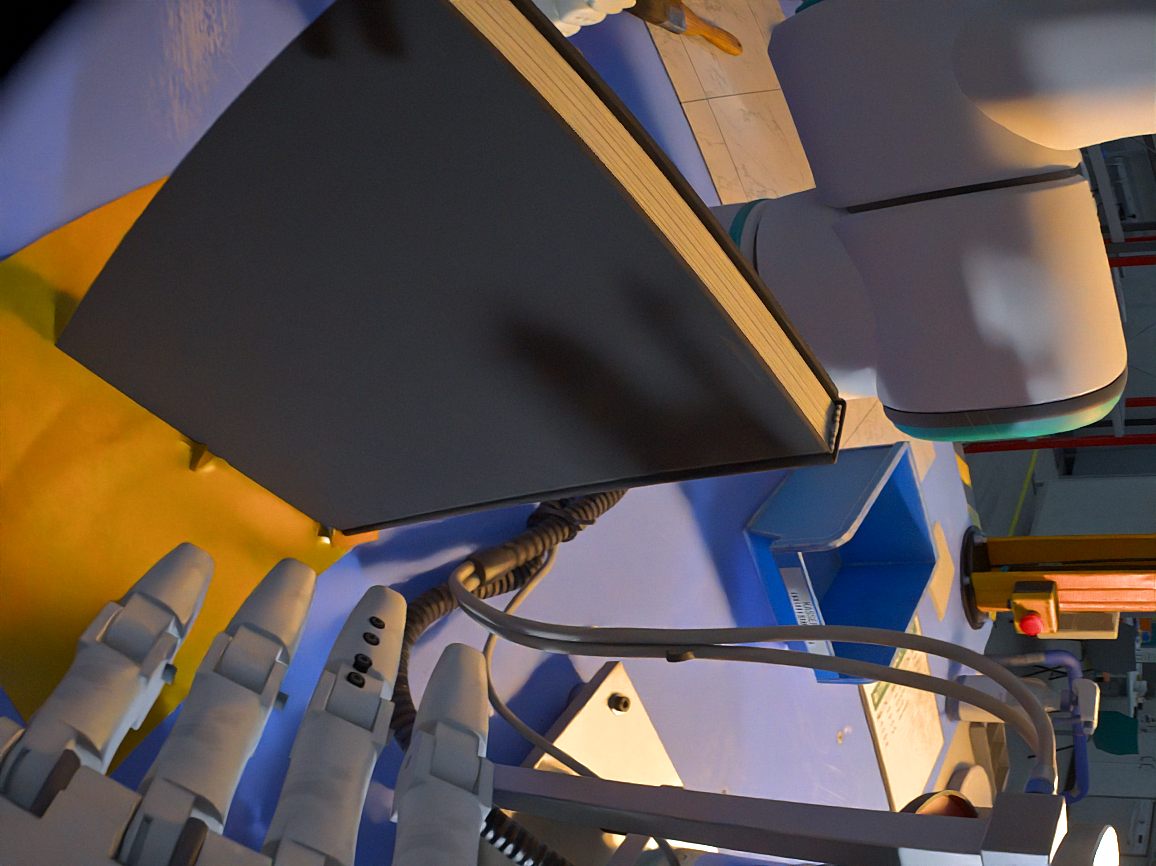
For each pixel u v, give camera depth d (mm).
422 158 177
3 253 246
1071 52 366
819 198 559
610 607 650
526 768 491
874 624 852
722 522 777
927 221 483
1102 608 1301
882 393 604
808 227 554
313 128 166
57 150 254
